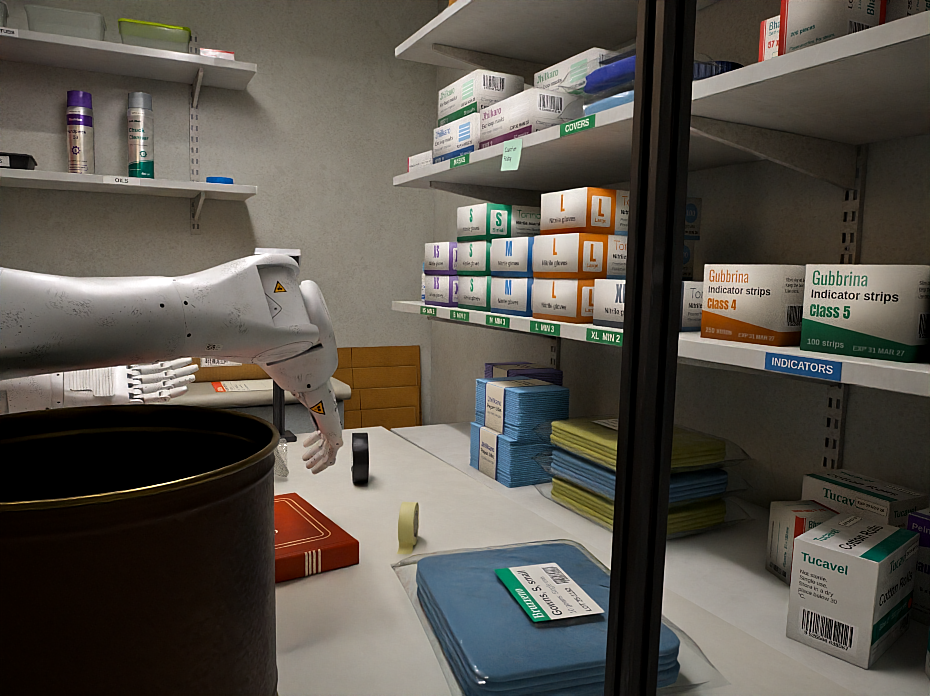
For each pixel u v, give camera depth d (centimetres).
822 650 71.3
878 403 100.0
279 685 57.6
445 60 161.3
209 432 60.3
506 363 162.1
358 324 230.2
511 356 194.1
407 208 233.7
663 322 32.9
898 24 57.2
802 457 111.6
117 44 168.1
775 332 74.4
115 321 56.4
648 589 34.4
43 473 57.7
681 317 91.6
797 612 73.1
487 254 128.2
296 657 61.8
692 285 91.9
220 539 42.7
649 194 31.7
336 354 81.7
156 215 198.3
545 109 114.5
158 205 198.3
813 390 109.5
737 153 110.0
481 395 135.7
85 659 37.4
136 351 58.7
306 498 105.3
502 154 117.4
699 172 129.7
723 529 106.4
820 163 96.8
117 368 97.9
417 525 90.0
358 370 229.3
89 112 180.4
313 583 76.7
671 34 30.7
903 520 87.1
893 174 96.9
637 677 34.2
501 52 154.4
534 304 112.5
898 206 96.5
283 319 67.9
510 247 119.2
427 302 151.3
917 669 68.2
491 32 141.7
